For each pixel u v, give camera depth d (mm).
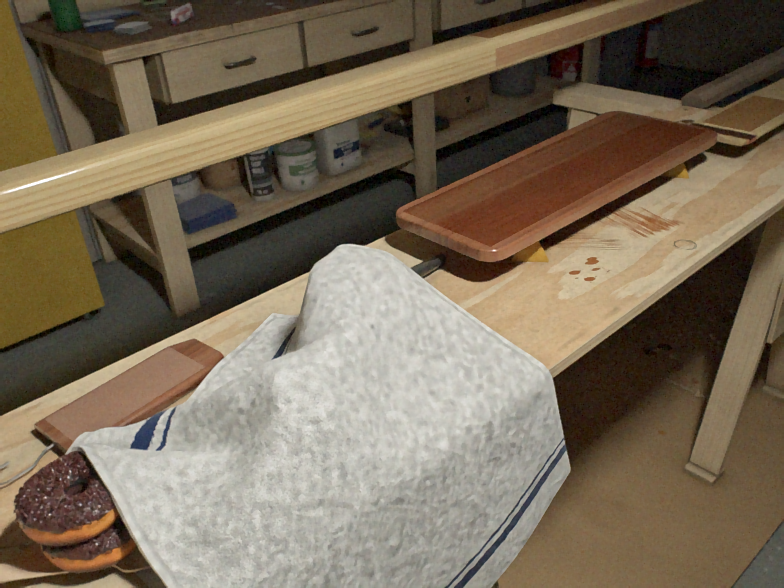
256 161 2613
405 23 2667
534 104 3499
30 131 2081
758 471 1721
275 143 1046
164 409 801
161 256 2345
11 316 2231
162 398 794
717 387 1655
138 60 2068
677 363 2087
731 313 2285
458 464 745
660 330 2230
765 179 1224
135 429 727
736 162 1293
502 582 1504
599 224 1119
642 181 1121
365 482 660
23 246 2181
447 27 2818
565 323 896
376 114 3518
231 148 997
